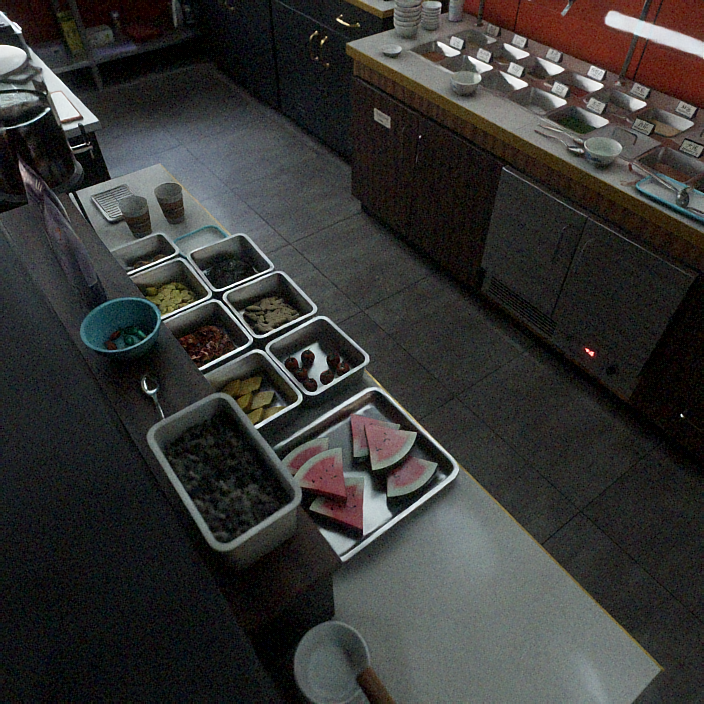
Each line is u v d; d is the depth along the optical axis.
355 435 1.118
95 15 4.196
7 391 0.251
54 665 0.181
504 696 0.852
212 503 0.741
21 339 0.271
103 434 0.236
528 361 2.400
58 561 0.202
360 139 2.704
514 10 2.486
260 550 0.740
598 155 1.756
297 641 0.886
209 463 0.772
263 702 0.174
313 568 0.753
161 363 0.985
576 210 1.884
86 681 0.178
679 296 1.726
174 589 0.195
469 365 2.385
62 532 0.209
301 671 0.766
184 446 0.791
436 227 2.539
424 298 2.652
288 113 3.633
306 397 1.168
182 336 1.314
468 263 2.473
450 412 2.228
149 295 1.370
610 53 2.238
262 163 3.420
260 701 0.174
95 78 3.956
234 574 0.748
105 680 0.178
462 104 2.083
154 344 1.013
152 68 4.272
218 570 0.751
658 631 1.712
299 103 3.471
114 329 1.027
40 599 0.194
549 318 2.256
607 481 2.034
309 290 2.688
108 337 1.018
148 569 0.200
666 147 1.874
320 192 3.221
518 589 0.952
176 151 3.506
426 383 2.322
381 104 2.466
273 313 1.334
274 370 1.185
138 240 1.457
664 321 1.806
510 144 1.977
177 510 0.807
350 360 1.260
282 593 0.732
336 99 3.146
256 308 1.333
